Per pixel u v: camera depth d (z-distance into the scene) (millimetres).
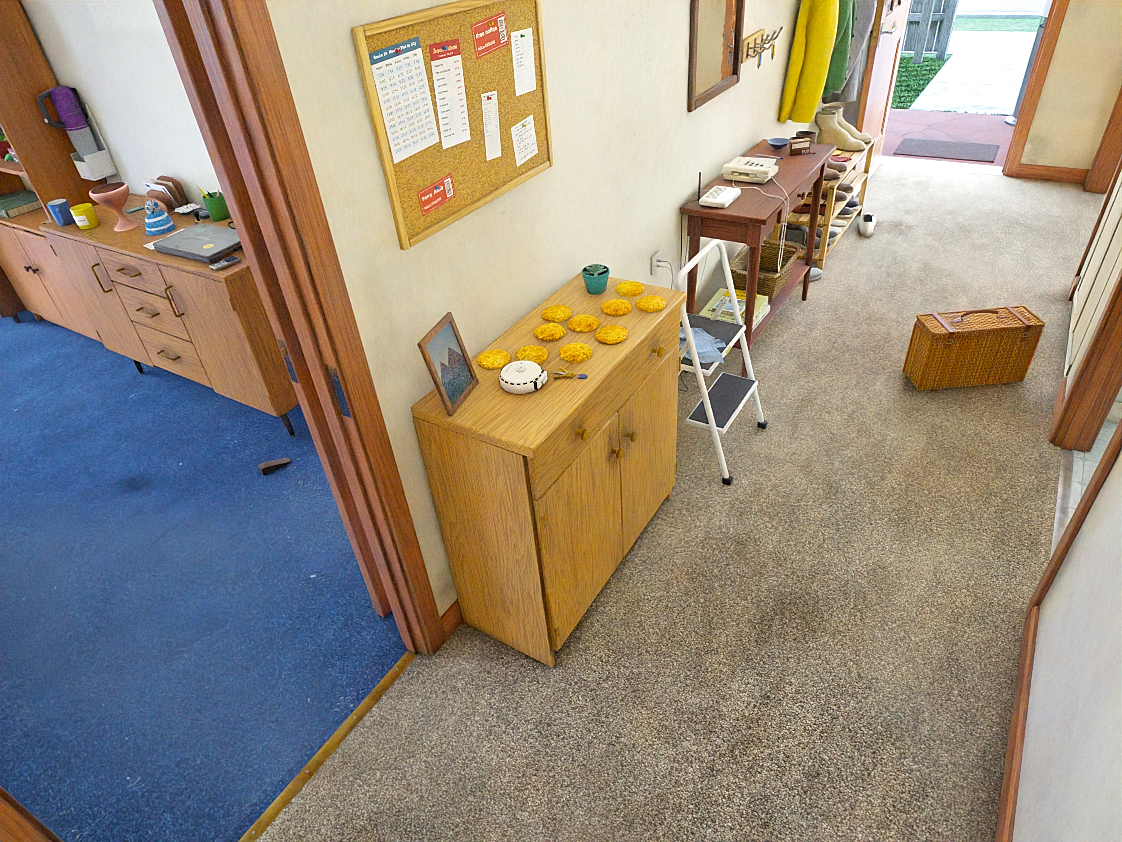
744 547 2384
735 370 3233
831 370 3176
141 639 2264
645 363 2001
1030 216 4330
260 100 1193
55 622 2346
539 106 1855
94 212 3031
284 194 1292
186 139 2946
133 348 3304
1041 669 1764
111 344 3420
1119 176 3194
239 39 1140
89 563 2553
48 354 3845
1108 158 4414
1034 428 2759
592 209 2253
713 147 2968
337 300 1444
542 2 1768
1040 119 4625
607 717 1935
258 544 2566
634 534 2313
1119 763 1089
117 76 2962
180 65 1295
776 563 2319
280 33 1202
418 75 1474
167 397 3407
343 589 2367
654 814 1726
